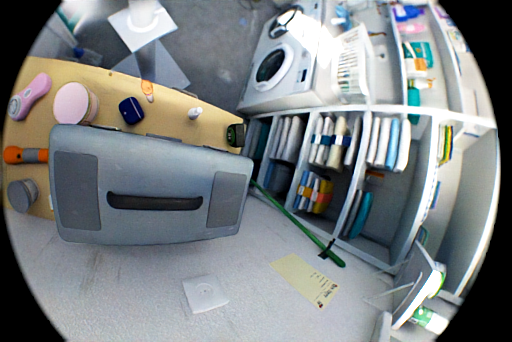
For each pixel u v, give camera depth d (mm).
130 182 177
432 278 113
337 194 1005
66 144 106
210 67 1106
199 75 1073
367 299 247
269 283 312
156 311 156
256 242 502
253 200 1051
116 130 185
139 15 243
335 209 995
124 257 234
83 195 131
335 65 675
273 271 362
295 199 882
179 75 969
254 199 1085
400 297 191
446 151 263
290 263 413
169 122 338
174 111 338
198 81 1084
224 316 195
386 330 114
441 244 333
